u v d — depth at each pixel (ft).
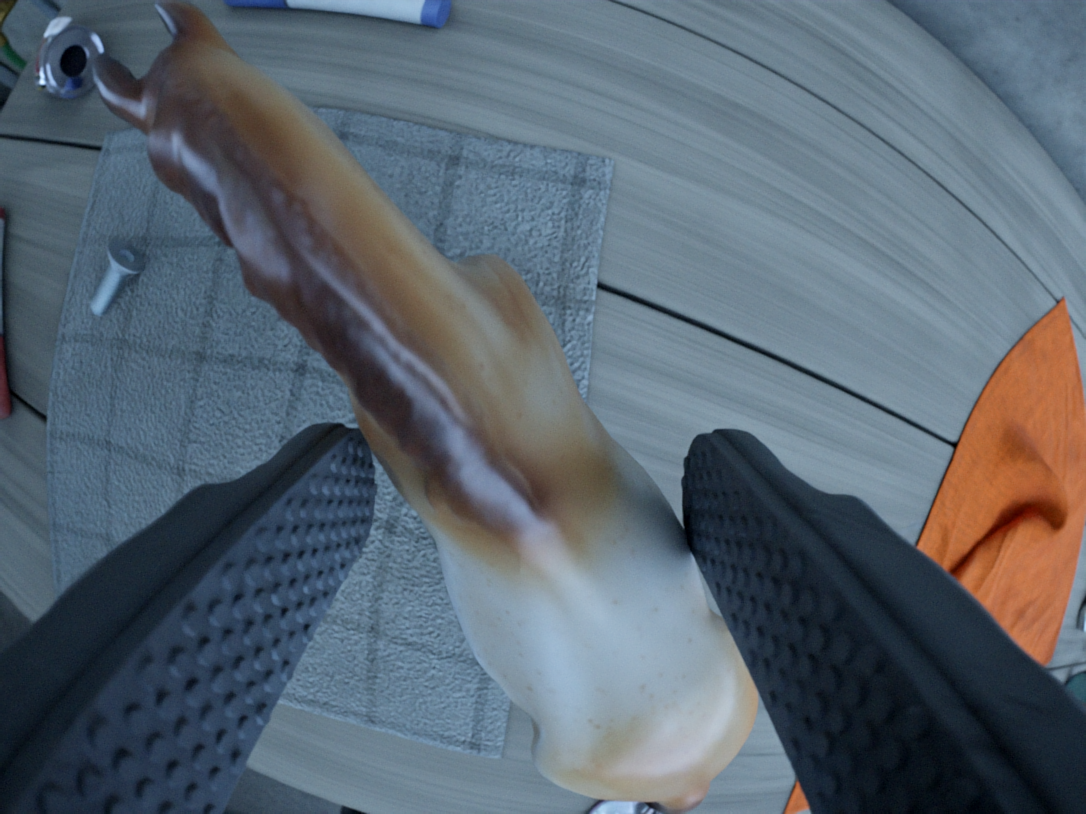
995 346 0.735
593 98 0.643
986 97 0.742
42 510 0.555
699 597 0.271
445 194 0.622
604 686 0.237
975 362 0.727
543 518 0.230
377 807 0.628
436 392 0.181
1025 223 0.752
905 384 0.705
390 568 0.625
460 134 0.621
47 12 1.020
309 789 0.615
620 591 0.246
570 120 0.640
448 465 0.198
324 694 0.613
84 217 0.554
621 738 0.230
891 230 0.699
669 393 0.661
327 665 0.616
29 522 0.549
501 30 0.627
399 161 0.614
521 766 0.651
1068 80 0.529
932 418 0.714
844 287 0.688
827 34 0.686
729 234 0.666
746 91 0.667
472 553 0.245
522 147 0.630
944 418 0.718
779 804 0.709
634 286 0.653
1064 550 0.795
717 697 0.241
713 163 0.662
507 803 0.651
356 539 0.279
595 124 0.644
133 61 0.553
